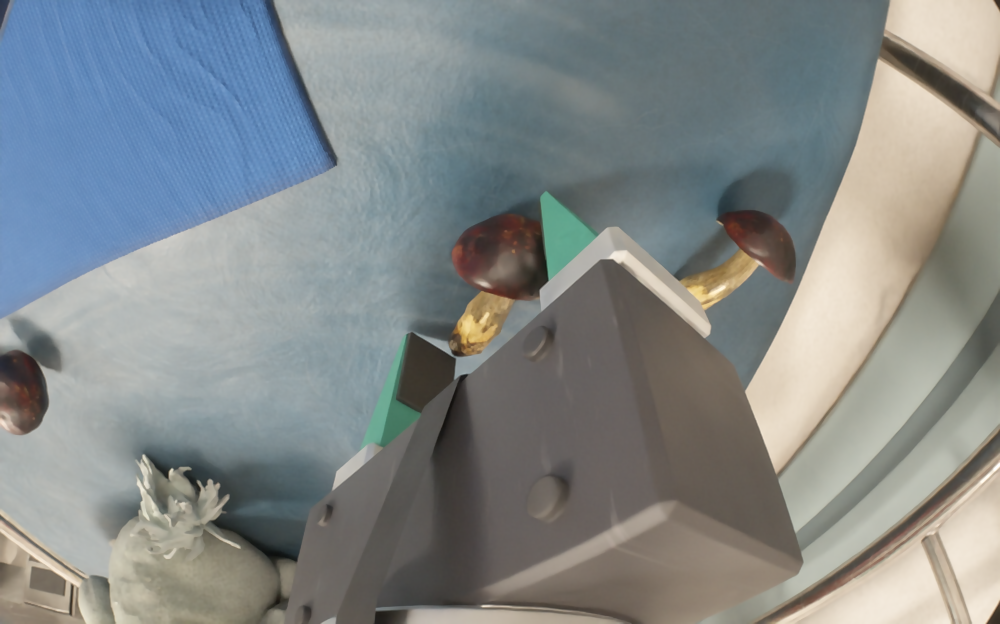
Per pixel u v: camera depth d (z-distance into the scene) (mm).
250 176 136
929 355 256
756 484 69
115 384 186
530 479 71
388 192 153
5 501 248
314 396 210
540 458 72
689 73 139
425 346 189
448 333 197
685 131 153
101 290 153
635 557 56
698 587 63
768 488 72
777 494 74
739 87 144
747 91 145
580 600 64
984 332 204
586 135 150
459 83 133
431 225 163
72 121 108
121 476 235
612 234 101
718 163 164
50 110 104
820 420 406
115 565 235
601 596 63
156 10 97
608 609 67
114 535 289
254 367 193
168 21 100
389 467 111
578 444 67
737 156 163
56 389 181
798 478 409
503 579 62
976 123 136
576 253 117
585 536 56
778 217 188
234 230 150
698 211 177
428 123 140
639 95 143
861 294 347
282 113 126
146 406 198
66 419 196
